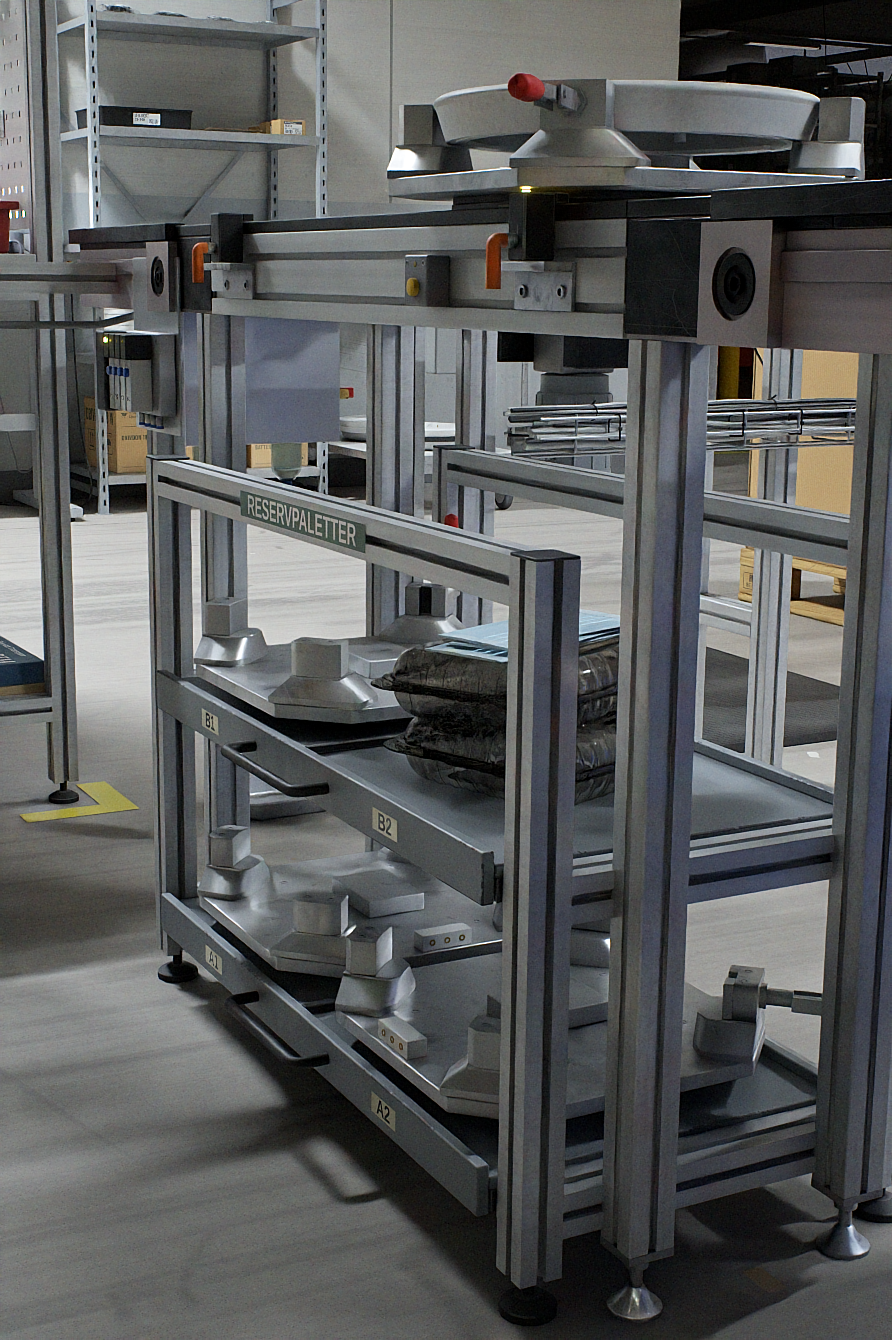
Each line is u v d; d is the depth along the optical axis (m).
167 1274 1.609
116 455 6.761
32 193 2.846
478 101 1.522
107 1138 1.862
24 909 2.530
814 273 1.205
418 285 1.650
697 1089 1.733
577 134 1.435
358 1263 1.631
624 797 1.469
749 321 1.256
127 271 2.406
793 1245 1.670
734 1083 1.746
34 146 2.819
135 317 2.391
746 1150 1.616
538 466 2.126
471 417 2.676
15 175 2.942
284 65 7.240
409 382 2.311
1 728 3.537
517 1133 1.507
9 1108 1.926
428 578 1.561
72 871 2.694
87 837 2.858
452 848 1.539
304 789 1.743
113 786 3.145
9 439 6.895
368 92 7.425
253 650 2.108
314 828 2.918
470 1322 1.541
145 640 4.407
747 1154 1.617
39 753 3.356
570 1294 1.585
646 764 1.437
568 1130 1.646
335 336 2.846
